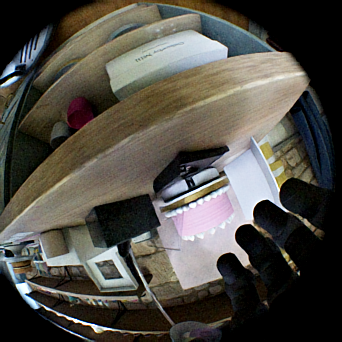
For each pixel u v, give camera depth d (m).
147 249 0.754
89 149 0.098
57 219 0.218
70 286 0.680
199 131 0.118
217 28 0.160
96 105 0.348
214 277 0.485
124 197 0.253
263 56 0.072
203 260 0.521
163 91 0.090
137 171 0.152
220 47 0.167
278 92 0.088
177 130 0.102
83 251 0.369
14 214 0.130
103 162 0.103
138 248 0.765
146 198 0.304
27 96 0.306
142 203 0.292
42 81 0.348
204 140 0.143
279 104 0.116
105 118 0.100
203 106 0.084
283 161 0.611
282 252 0.424
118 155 0.103
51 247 0.274
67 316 0.532
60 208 0.164
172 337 0.206
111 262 0.795
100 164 0.104
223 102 0.085
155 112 0.088
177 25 0.188
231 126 0.133
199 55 0.177
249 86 0.074
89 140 0.100
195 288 0.618
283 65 0.064
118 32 0.287
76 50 0.315
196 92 0.083
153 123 0.087
